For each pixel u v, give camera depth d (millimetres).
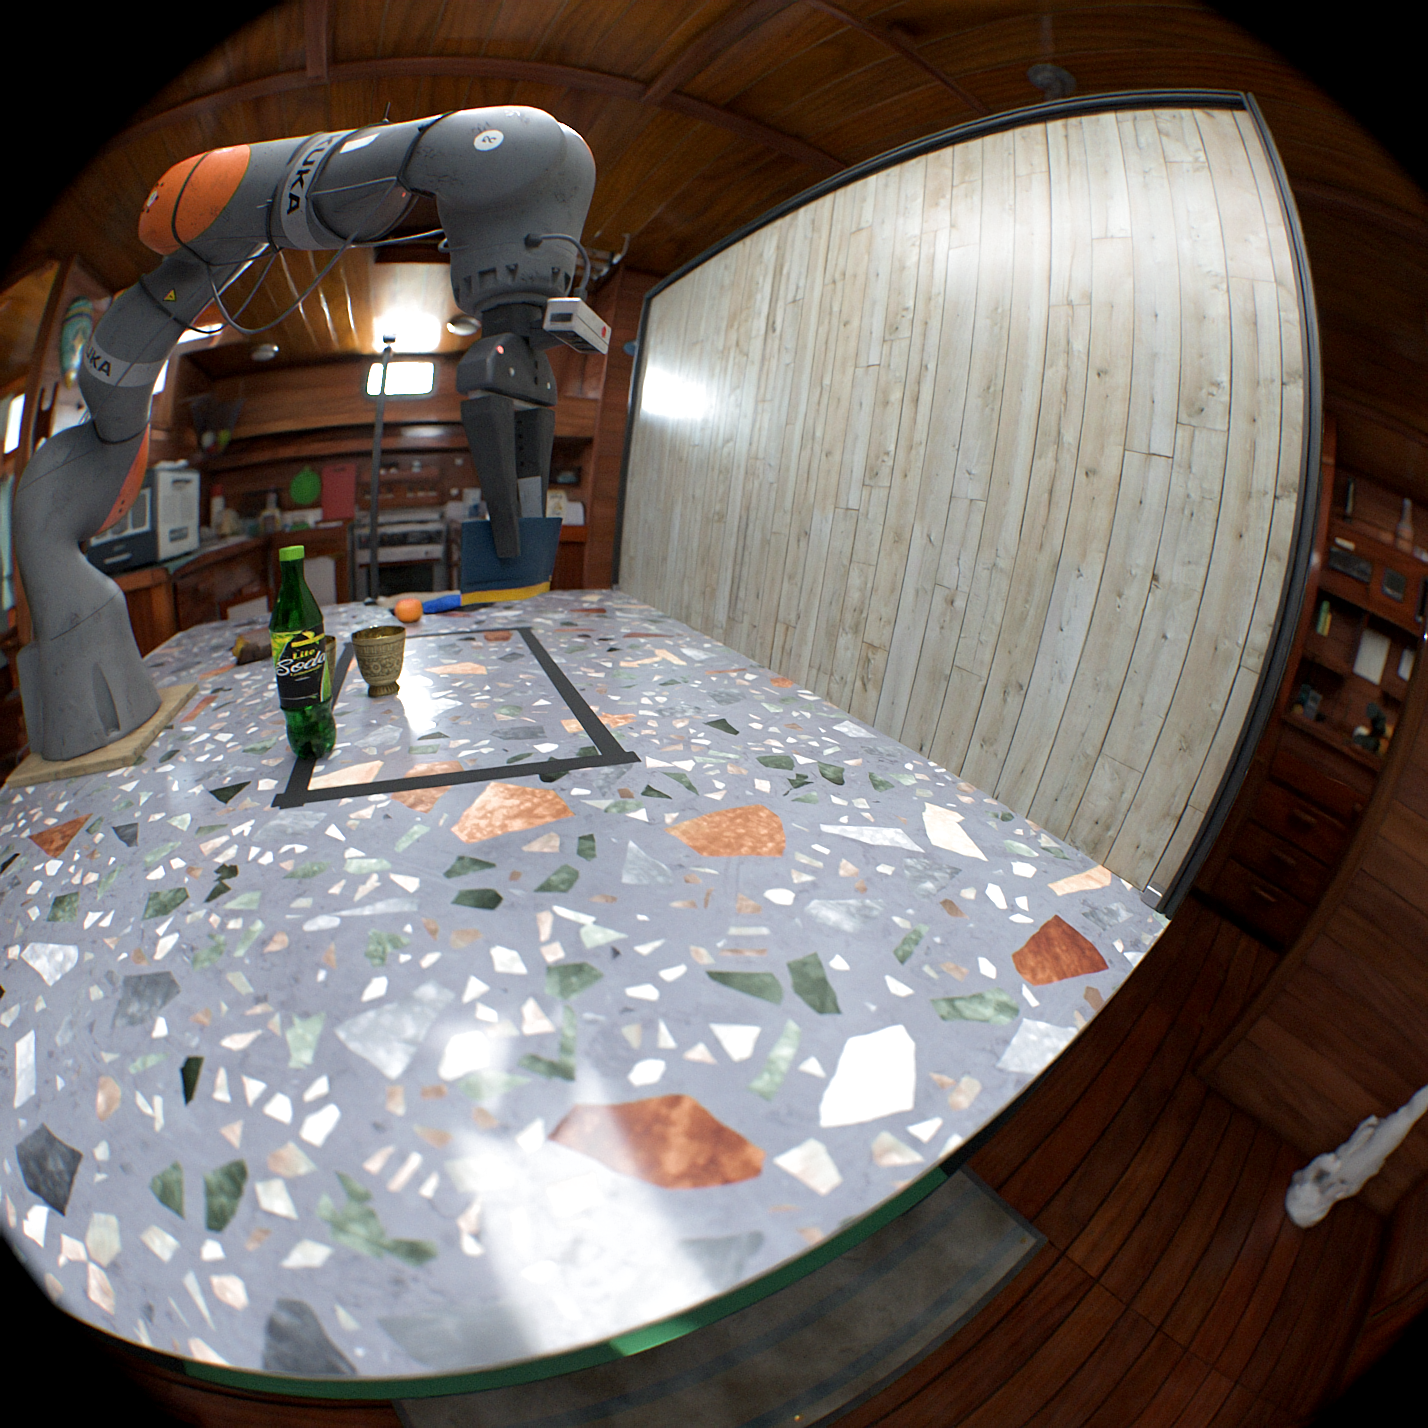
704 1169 204
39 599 234
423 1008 257
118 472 293
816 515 800
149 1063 140
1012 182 353
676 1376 422
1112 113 186
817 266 673
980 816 557
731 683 865
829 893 414
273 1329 61
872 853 472
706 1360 456
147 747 415
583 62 405
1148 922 399
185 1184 97
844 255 619
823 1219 183
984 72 332
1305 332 174
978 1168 814
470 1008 266
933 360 553
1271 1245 406
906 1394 385
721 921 371
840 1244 530
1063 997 319
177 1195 89
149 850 281
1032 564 514
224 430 1539
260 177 122
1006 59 271
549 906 358
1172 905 398
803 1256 512
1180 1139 781
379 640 609
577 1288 139
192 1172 106
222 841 327
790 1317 540
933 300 522
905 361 590
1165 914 409
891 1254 651
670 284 1095
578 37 315
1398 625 978
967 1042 286
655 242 1323
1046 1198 725
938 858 474
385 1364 75
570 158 215
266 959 246
